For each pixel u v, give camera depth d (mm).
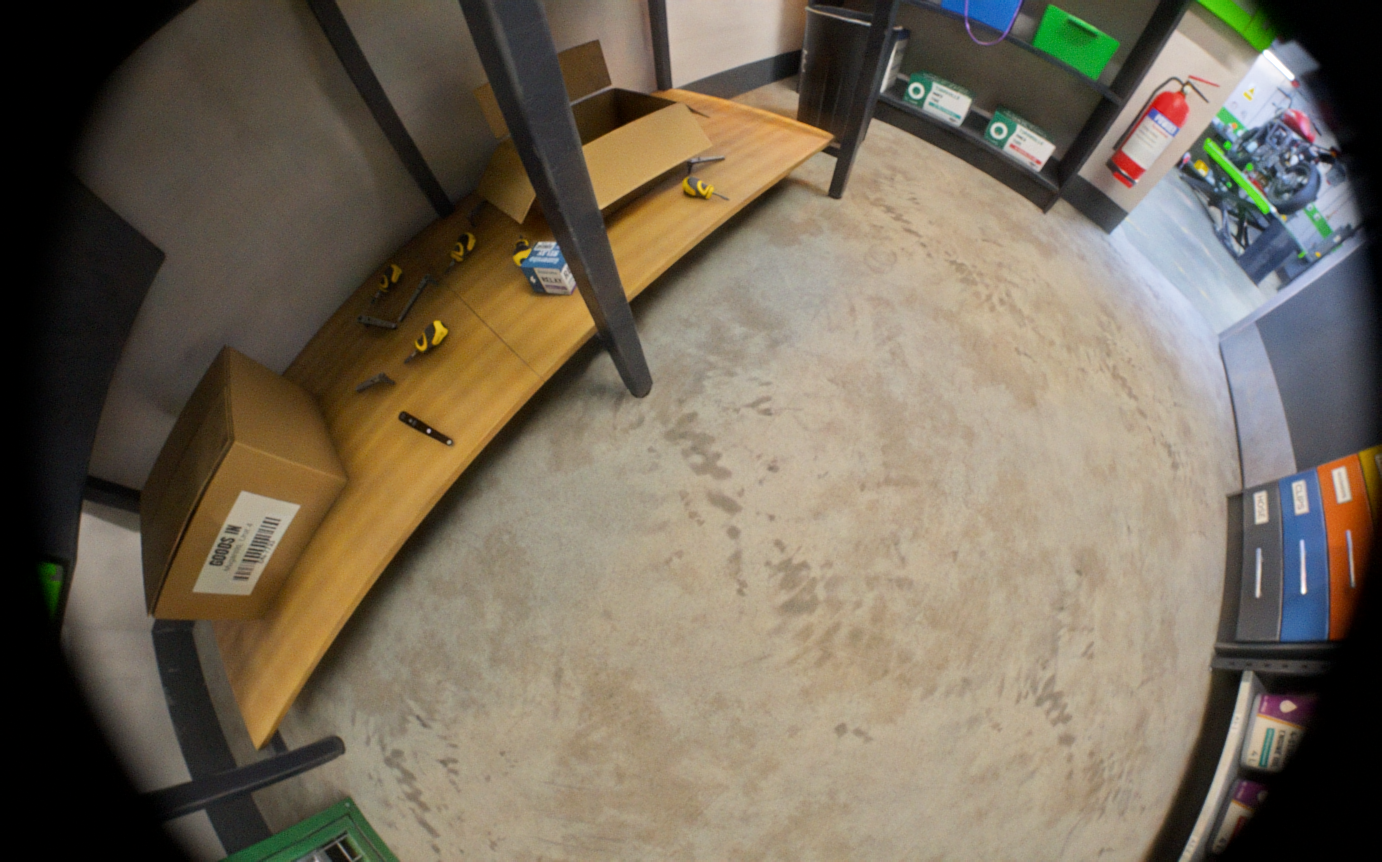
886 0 391
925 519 529
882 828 311
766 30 1027
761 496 559
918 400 620
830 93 809
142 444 229
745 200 621
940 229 834
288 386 401
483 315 520
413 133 504
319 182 402
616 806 351
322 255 487
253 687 240
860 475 566
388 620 461
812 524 537
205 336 320
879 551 513
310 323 532
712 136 735
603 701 429
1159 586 401
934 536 516
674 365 661
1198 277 884
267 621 297
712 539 533
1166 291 799
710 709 424
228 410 235
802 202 865
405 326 523
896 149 1031
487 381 468
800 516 543
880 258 775
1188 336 700
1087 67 468
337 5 206
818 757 382
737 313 707
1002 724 362
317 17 198
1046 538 492
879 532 526
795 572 508
